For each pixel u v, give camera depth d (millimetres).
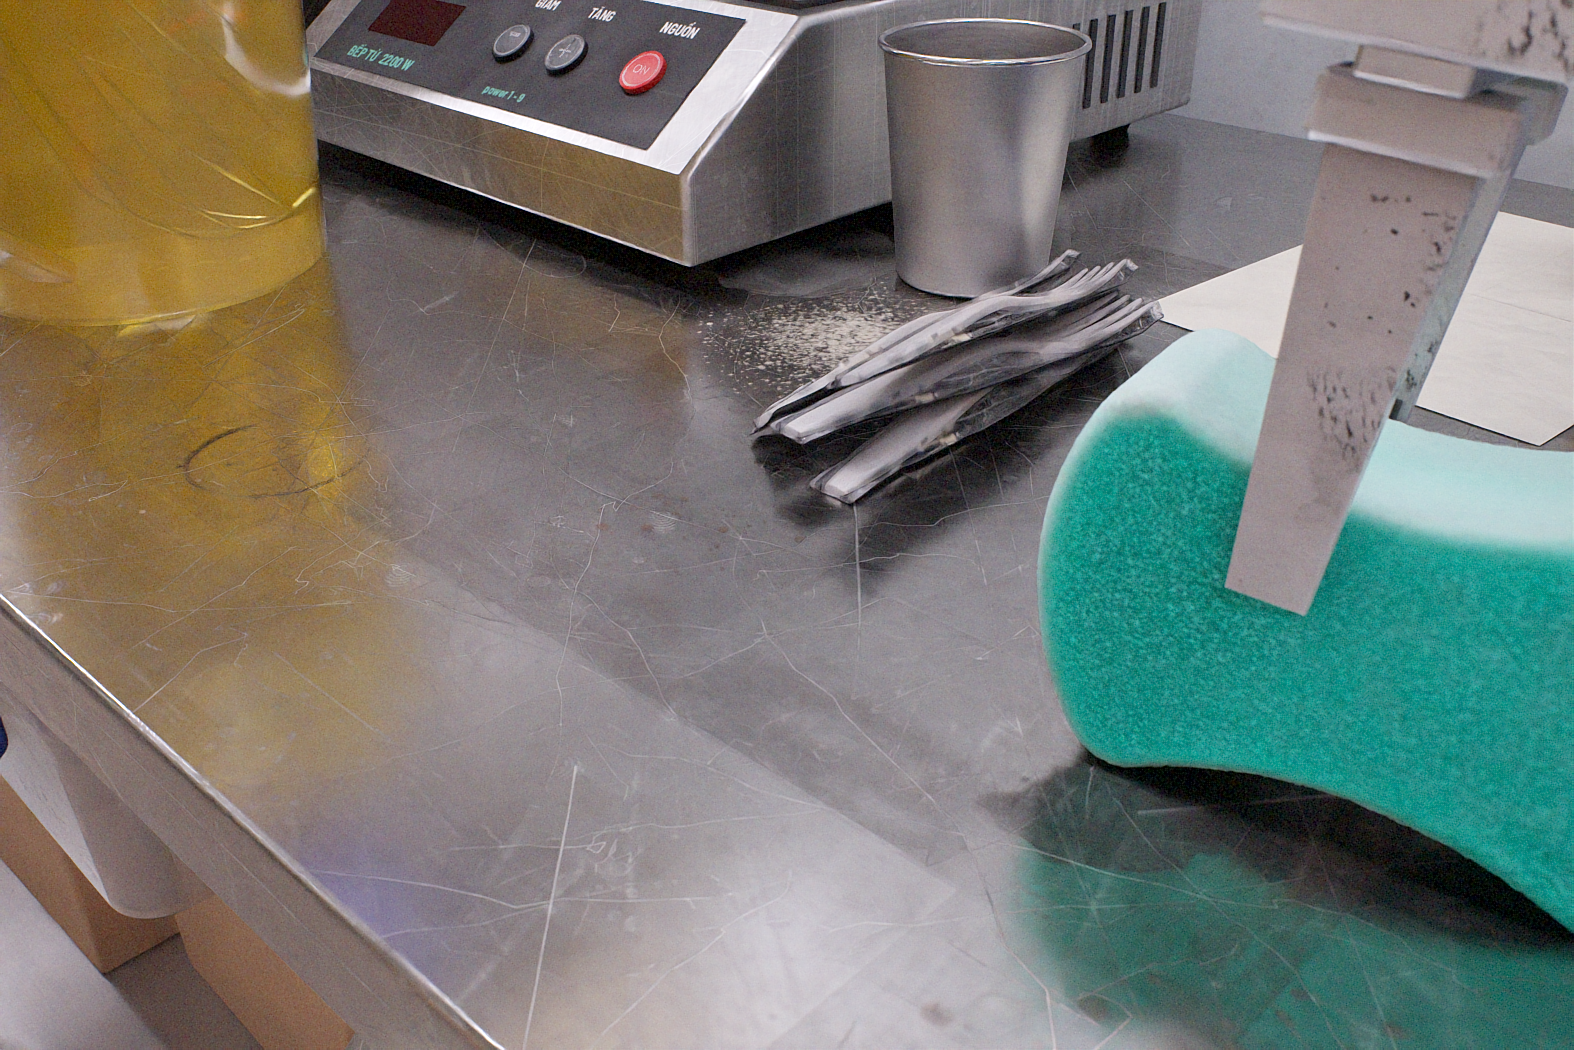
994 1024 281
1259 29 853
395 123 740
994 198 593
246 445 503
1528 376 544
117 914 1123
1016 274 615
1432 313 317
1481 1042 277
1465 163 238
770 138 624
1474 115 236
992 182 589
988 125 576
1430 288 254
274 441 506
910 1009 285
